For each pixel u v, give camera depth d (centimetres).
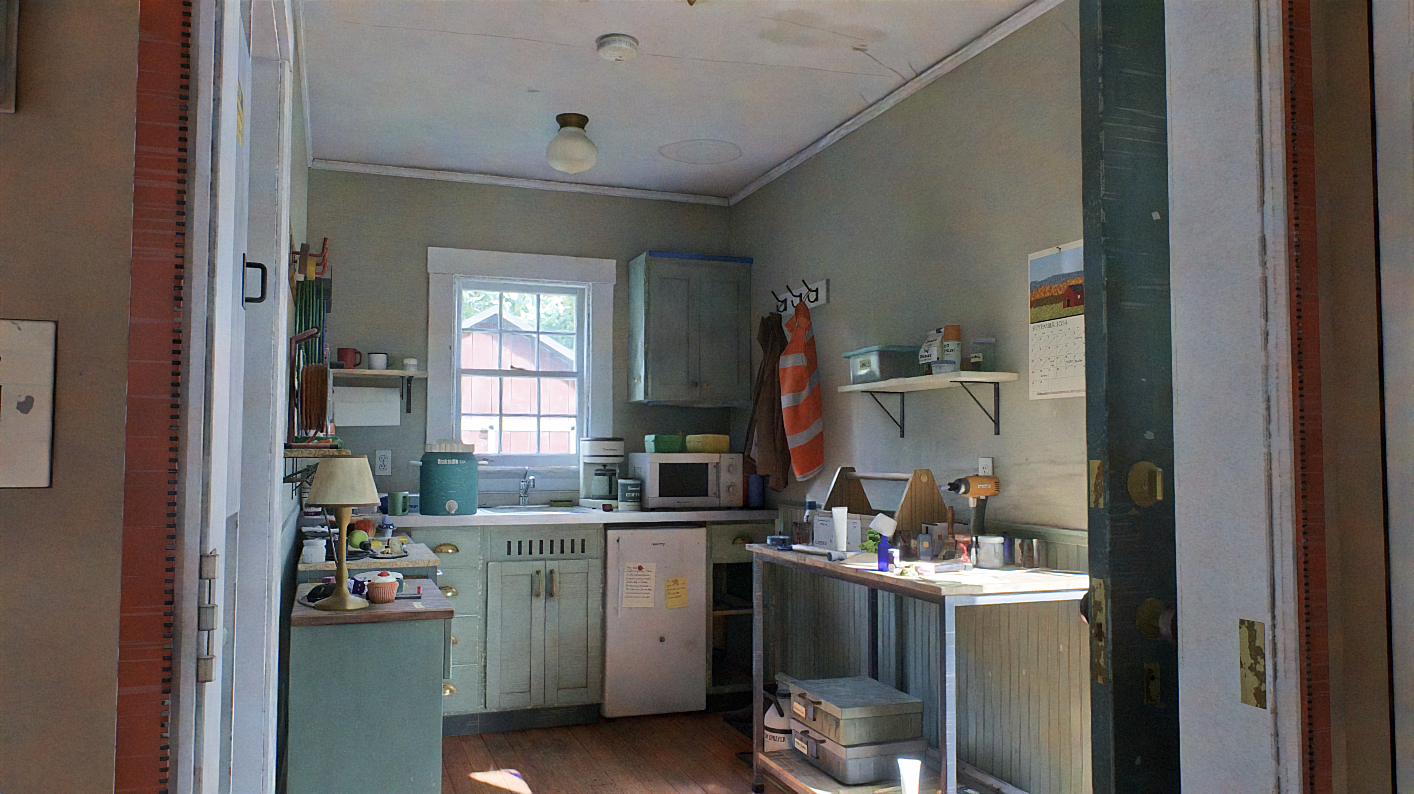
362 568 299.2
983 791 316.5
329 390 257.1
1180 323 120.5
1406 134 106.5
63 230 72.0
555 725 440.1
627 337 513.9
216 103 75.7
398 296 477.1
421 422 477.9
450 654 245.1
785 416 422.6
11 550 70.0
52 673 70.5
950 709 247.2
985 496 306.3
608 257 512.6
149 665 70.2
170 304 71.7
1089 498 132.4
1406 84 106.6
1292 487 107.9
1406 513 105.6
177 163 72.3
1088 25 134.5
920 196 361.9
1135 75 134.1
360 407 454.9
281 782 307.3
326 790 233.4
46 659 70.4
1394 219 107.5
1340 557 112.2
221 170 76.7
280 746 306.6
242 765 219.7
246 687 220.7
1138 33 134.6
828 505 370.4
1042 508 296.4
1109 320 130.7
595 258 507.8
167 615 70.6
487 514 430.6
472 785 362.2
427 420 476.9
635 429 513.1
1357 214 111.2
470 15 314.6
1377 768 107.8
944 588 246.4
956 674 334.8
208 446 74.4
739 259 500.3
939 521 330.9
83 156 72.7
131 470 70.4
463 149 453.7
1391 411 107.3
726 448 476.9
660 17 315.7
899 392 368.9
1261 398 109.8
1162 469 132.5
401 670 240.2
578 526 441.5
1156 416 132.6
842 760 319.8
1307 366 108.3
